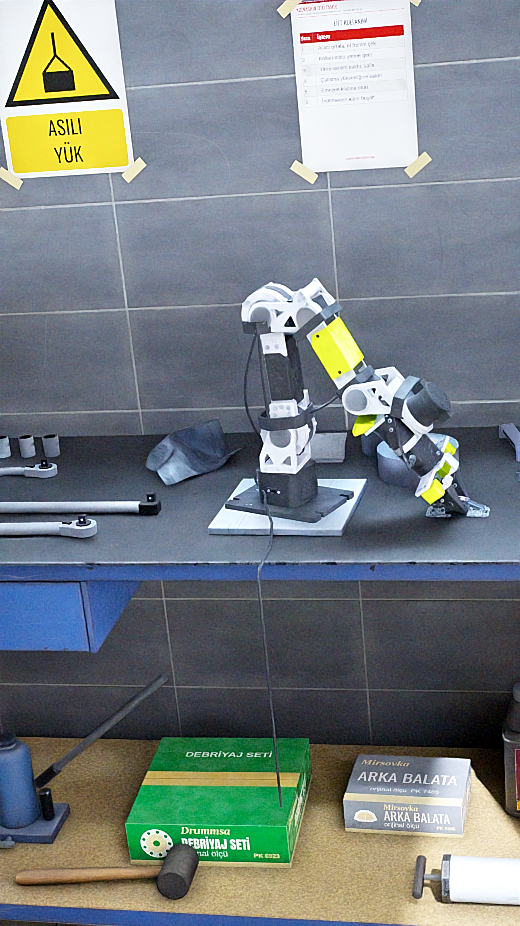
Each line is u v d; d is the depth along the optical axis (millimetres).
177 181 2674
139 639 3037
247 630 2978
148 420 2856
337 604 2915
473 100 2517
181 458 2598
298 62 2551
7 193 2748
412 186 2590
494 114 2518
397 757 2774
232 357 2774
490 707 2928
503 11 2456
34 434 2917
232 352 2770
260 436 2364
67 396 2873
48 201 2737
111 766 2974
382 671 2948
